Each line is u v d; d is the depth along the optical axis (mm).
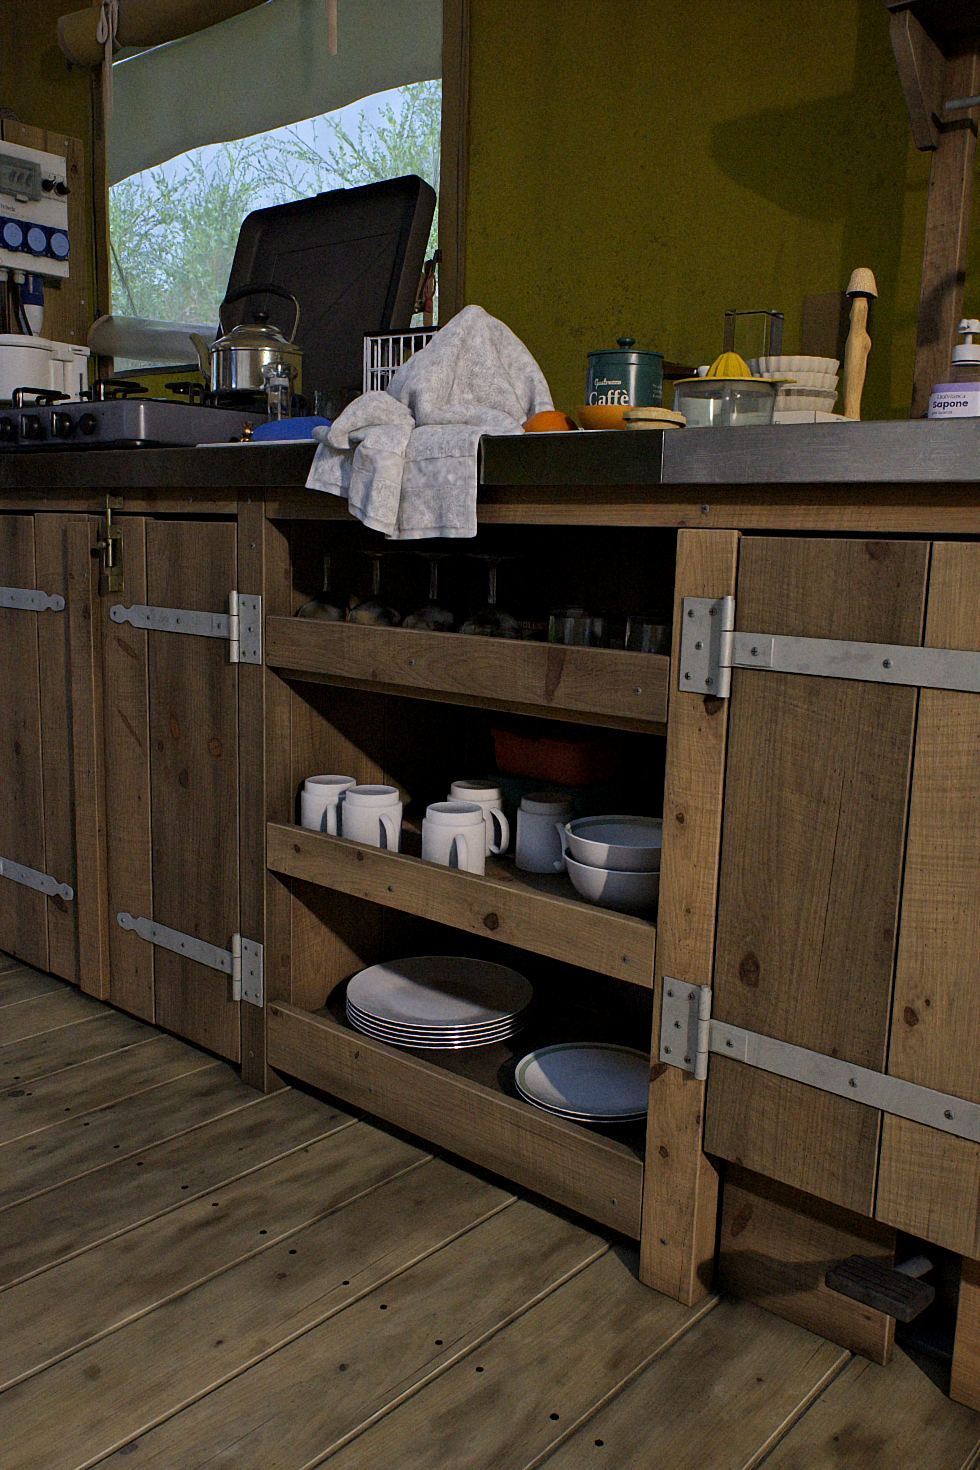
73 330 2770
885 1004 1066
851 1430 1077
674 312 1866
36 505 1915
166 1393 1100
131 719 1801
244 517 1577
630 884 1317
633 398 1534
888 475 983
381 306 2155
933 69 1422
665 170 1850
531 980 1862
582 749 1707
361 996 1661
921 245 1613
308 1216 1388
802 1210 1199
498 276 2080
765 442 1051
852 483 1036
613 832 1446
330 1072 1584
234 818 1661
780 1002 1134
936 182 1470
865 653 1040
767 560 1095
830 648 1060
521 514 1276
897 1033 1061
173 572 1693
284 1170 1485
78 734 1872
